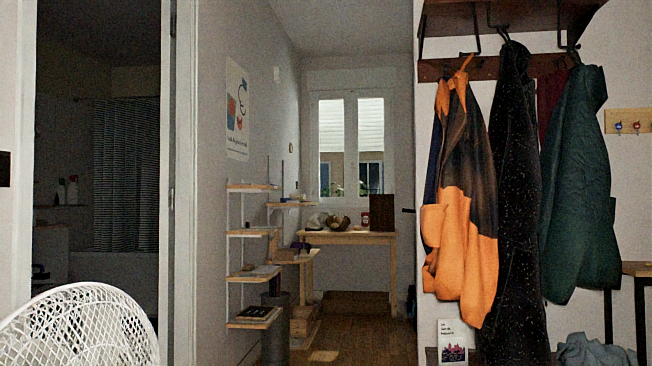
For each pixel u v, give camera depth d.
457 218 1.282
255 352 2.709
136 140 3.969
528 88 1.433
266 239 3.038
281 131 3.529
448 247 1.264
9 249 0.947
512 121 1.357
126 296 0.822
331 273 4.303
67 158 4.047
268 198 3.078
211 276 2.058
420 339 1.764
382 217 3.827
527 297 1.324
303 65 4.424
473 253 1.234
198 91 1.907
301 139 4.397
